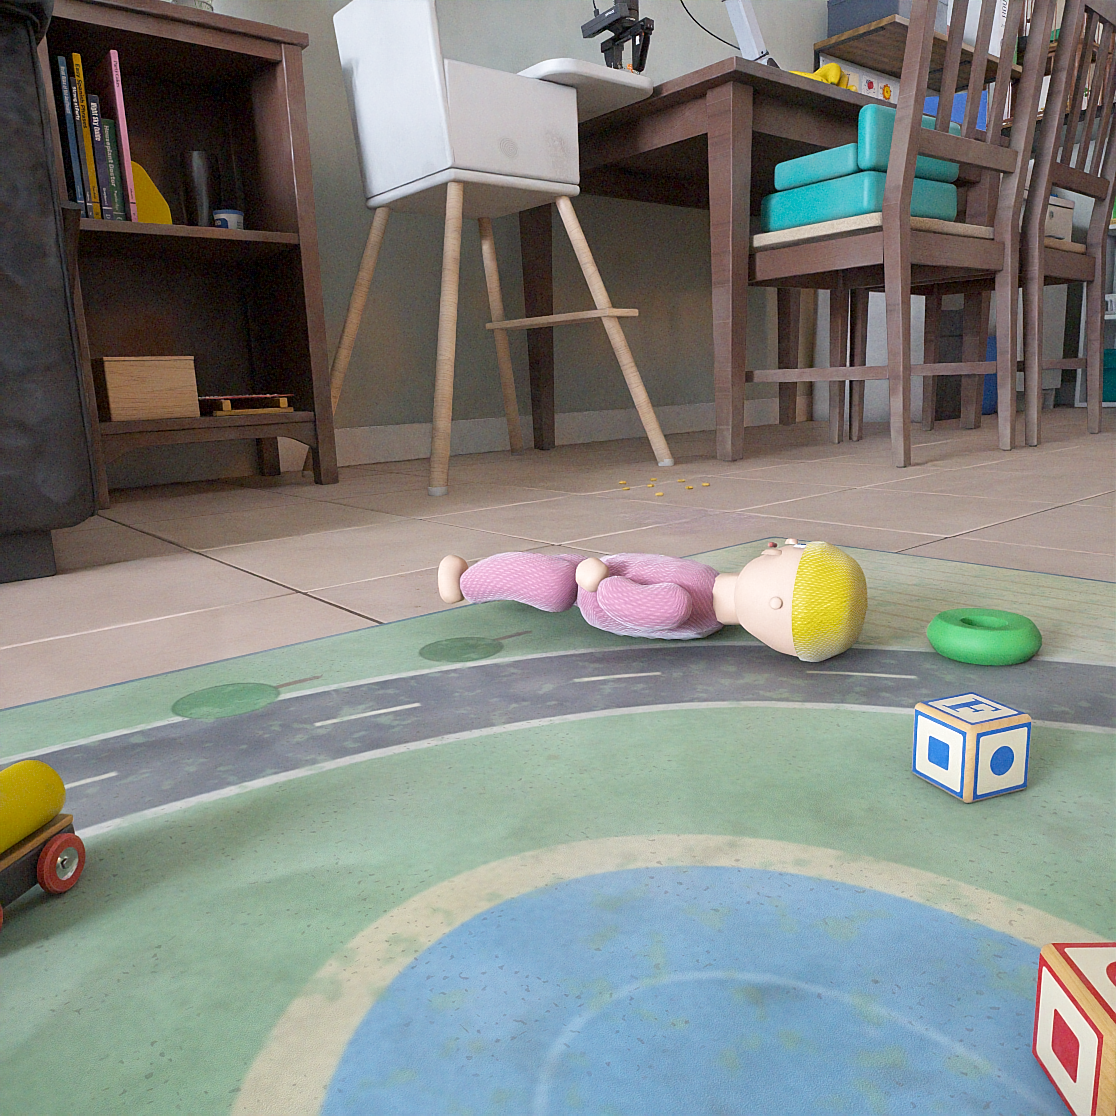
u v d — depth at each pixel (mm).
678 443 2401
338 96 1977
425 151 1582
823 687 508
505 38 2228
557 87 1661
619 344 1776
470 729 467
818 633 524
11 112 821
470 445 2304
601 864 333
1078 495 1225
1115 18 1881
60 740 473
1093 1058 201
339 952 287
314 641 639
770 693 502
